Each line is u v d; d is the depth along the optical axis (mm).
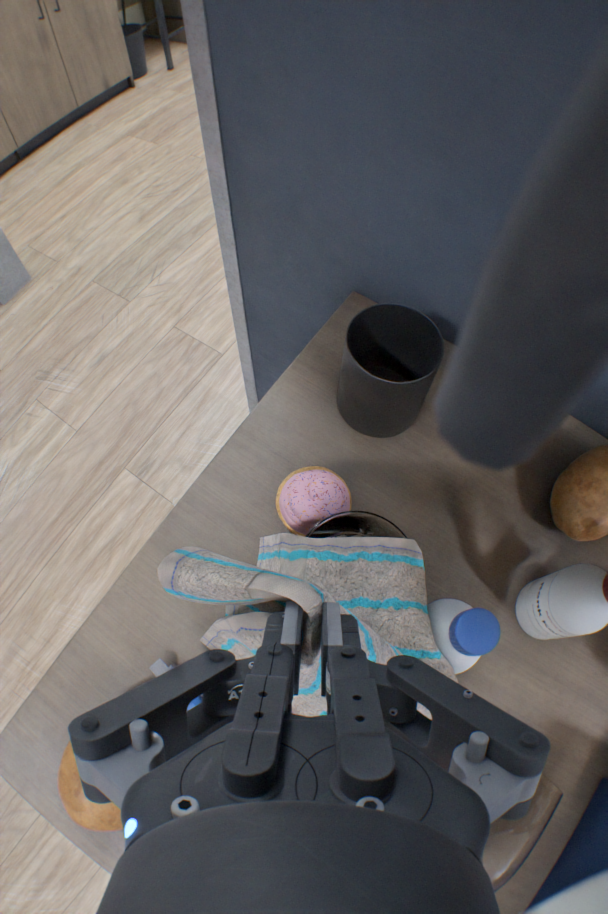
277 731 111
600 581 298
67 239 1822
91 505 1388
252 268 615
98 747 111
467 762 112
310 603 188
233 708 150
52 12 1621
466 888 57
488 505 435
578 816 325
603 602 292
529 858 315
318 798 96
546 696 368
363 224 445
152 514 1376
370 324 421
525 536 423
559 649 383
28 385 1553
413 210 396
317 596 190
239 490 446
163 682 137
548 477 444
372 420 432
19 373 1573
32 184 1998
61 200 1930
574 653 381
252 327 744
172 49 2540
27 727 365
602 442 457
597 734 352
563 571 338
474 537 424
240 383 1531
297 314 643
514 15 213
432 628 307
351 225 455
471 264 406
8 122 1857
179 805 90
